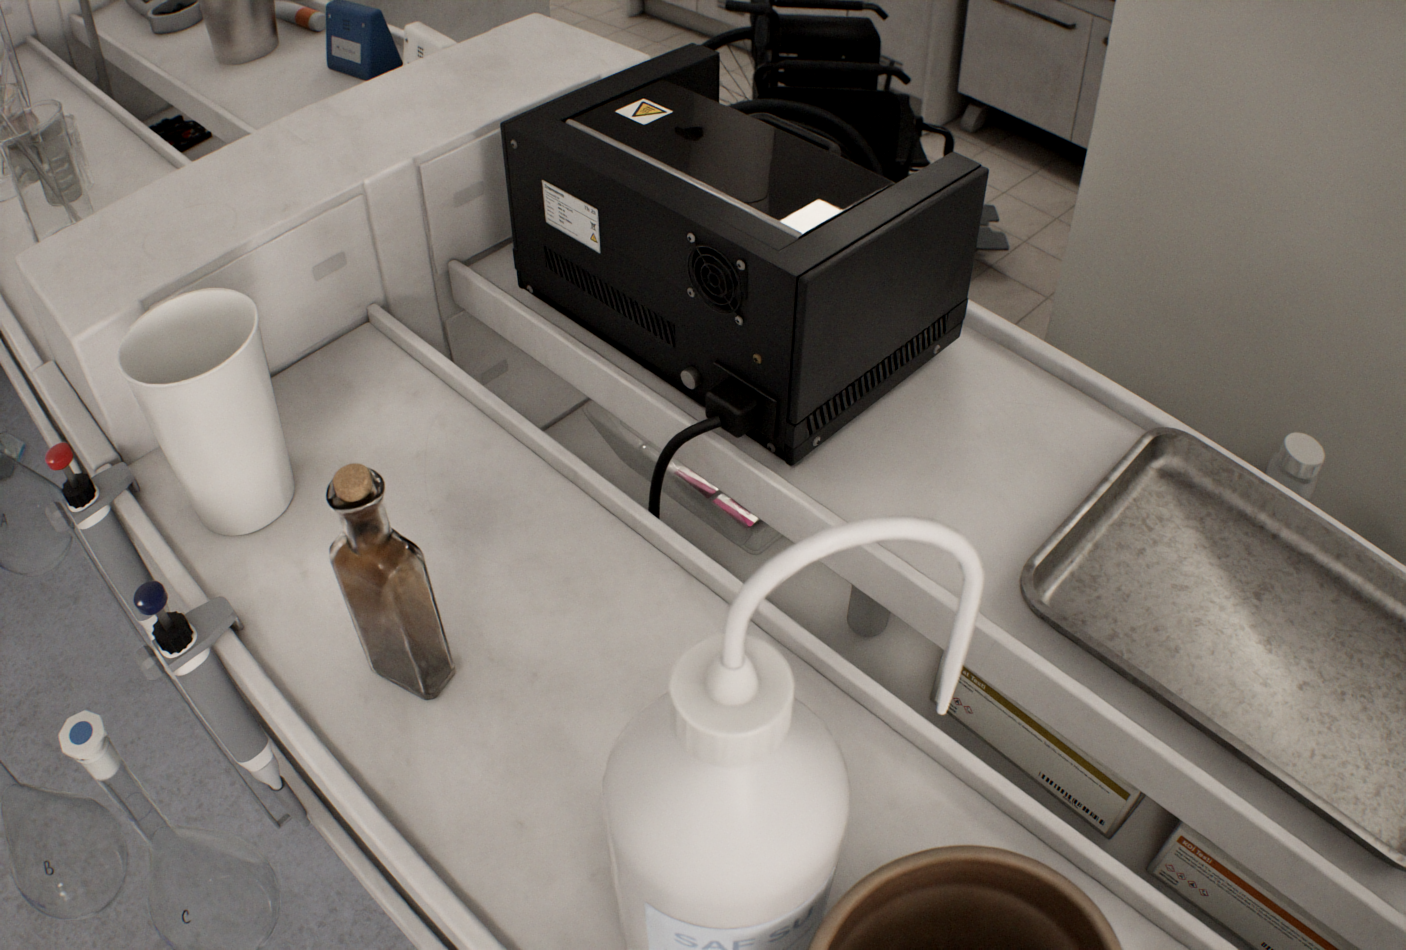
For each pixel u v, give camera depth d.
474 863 0.463
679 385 0.652
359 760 0.498
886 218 0.563
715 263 0.570
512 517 0.604
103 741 0.679
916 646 0.775
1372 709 0.503
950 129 3.677
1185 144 1.181
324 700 0.521
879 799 0.485
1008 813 0.476
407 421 0.657
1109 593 0.562
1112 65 1.195
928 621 0.565
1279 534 0.587
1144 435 0.618
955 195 0.588
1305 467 1.081
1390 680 0.514
